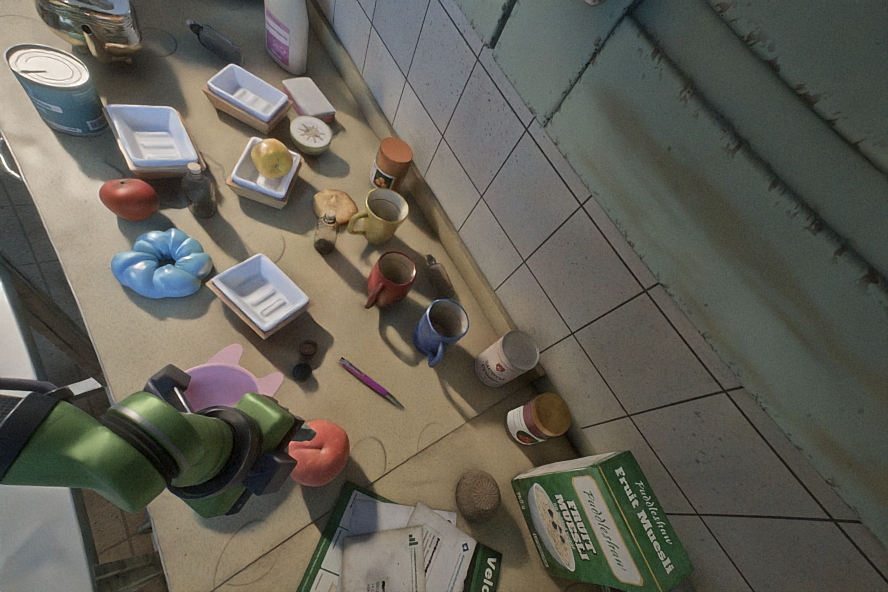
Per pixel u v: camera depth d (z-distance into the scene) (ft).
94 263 1.939
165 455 0.827
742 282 0.582
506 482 2.217
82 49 2.386
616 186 0.677
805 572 1.689
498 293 2.577
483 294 2.632
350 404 2.076
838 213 0.507
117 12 2.235
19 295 2.456
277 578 1.667
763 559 1.795
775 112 0.521
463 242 2.733
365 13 2.792
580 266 2.010
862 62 0.456
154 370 1.826
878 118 0.458
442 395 2.302
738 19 0.514
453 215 2.698
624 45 0.609
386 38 2.692
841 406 0.549
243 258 2.217
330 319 2.247
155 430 0.819
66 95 2.020
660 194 0.628
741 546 1.848
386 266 2.401
